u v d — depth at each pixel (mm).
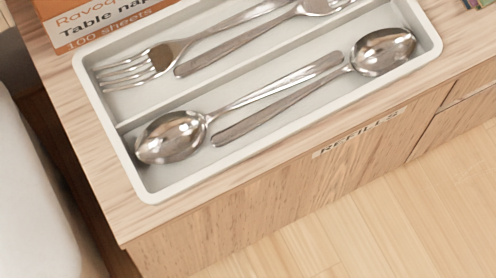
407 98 776
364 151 950
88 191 1224
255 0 795
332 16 794
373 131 886
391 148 1011
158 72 763
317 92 769
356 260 1214
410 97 777
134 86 757
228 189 741
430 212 1242
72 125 751
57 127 1250
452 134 1132
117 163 743
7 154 876
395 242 1225
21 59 1072
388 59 780
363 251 1218
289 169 848
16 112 903
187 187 708
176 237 862
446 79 785
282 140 752
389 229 1231
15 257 841
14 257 841
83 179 1229
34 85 1150
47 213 860
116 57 769
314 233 1223
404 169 1260
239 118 757
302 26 789
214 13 788
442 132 1084
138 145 734
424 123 979
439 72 786
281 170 835
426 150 1140
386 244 1223
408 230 1232
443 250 1225
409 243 1226
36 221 855
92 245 1112
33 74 1122
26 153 883
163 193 704
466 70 791
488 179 1262
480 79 923
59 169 1232
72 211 1039
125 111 754
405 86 780
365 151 952
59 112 754
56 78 764
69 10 712
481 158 1272
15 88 1131
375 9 799
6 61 1058
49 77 764
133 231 725
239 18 780
